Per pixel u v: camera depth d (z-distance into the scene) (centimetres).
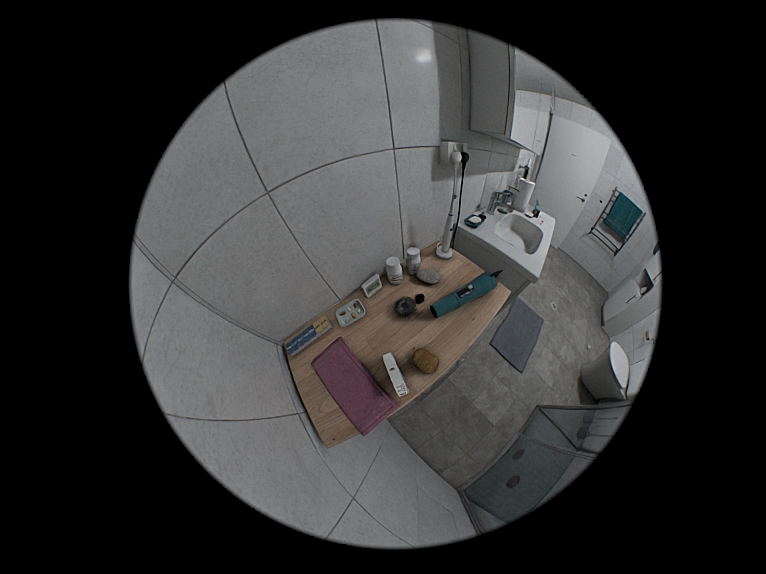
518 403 66.9
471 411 73.3
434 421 73.7
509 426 57.7
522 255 47.3
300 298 37.8
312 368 35.6
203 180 7.4
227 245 16.9
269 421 16.8
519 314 111.1
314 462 16.0
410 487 24.7
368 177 28.4
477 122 26.2
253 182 14.6
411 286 50.2
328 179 23.6
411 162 31.4
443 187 44.5
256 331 32.3
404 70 10.8
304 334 40.0
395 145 25.7
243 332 27.6
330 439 22.9
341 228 33.4
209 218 11.6
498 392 77.1
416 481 30.4
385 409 27.4
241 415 11.8
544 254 46.5
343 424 25.9
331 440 22.7
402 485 24.3
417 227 50.7
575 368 62.7
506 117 18.5
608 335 58.2
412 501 16.6
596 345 62.6
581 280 116.0
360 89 12.3
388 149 25.8
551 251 156.9
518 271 46.8
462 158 33.5
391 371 28.5
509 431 55.1
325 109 13.0
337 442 22.5
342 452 25.9
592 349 63.1
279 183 18.1
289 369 38.5
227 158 8.6
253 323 30.2
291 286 33.5
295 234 26.6
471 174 47.8
